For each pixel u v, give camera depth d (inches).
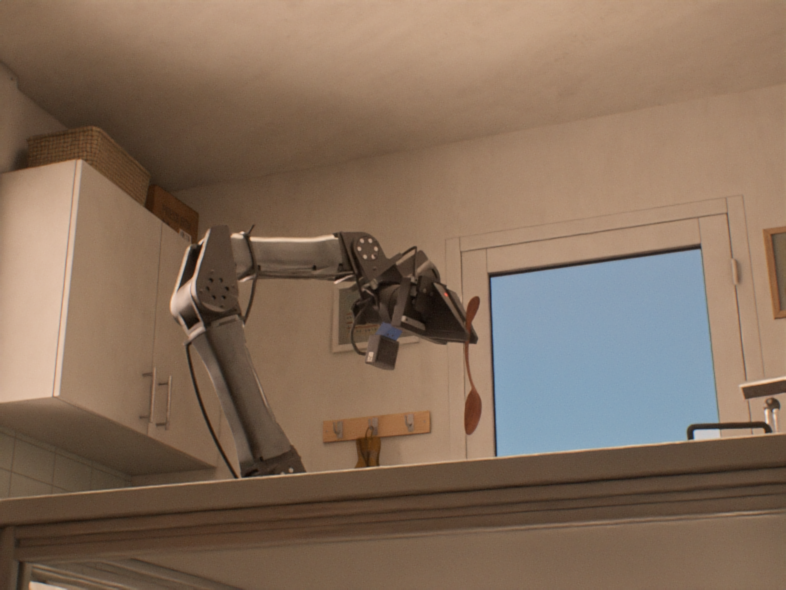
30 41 137.34
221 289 61.40
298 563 50.80
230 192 170.12
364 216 161.10
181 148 161.44
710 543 46.51
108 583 47.41
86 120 154.30
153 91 147.69
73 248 130.76
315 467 151.22
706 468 34.57
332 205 163.45
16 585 41.88
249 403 60.96
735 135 146.64
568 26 134.96
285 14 132.58
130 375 138.48
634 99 149.93
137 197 149.56
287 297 161.03
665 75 144.70
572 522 35.74
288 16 132.94
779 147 144.18
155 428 142.26
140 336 141.66
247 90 147.56
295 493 38.60
